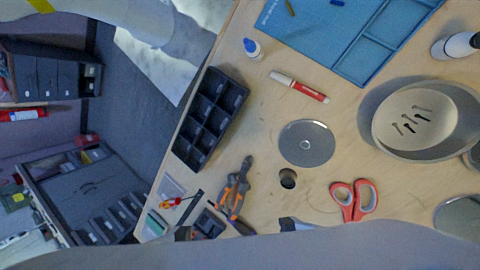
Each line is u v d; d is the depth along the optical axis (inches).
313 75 8.76
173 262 1.98
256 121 10.83
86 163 75.22
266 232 12.76
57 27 56.53
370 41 7.30
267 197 11.90
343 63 7.98
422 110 6.77
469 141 5.87
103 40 67.28
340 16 7.50
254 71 10.09
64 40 60.67
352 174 9.07
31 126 67.98
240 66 10.39
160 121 63.13
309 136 9.46
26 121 65.24
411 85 6.24
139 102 66.06
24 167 55.19
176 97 19.48
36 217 51.89
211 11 15.09
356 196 8.98
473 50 5.30
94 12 11.05
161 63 19.25
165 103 59.59
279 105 9.94
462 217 7.18
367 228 2.45
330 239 2.25
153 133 66.82
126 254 2.20
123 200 65.67
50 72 53.19
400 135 7.32
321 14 7.80
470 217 7.05
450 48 5.69
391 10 6.72
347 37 7.59
